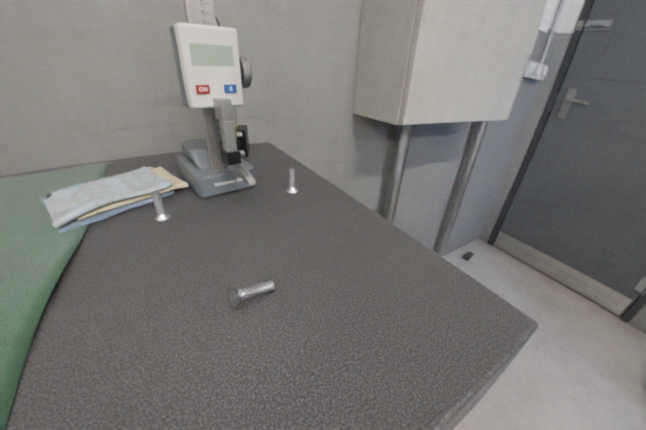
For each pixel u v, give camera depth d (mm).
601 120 1209
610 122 1182
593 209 1325
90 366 150
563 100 1323
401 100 637
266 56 600
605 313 1349
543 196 1523
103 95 472
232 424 131
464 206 1561
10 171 441
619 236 1252
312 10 604
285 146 739
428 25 550
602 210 1292
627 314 1280
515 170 1626
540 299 1430
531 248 1652
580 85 1244
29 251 234
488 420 892
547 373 1049
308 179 435
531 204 1594
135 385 143
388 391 150
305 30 618
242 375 154
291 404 142
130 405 134
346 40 686
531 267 1684
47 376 141
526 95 1361
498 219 1796
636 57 1041
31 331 162
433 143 1105
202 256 248
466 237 1813
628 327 1266
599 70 1164
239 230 291
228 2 510
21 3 355
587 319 1310
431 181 1233
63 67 421
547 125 1417
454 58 640
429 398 148
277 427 131
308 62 660
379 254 266
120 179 368
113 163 464
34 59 394
